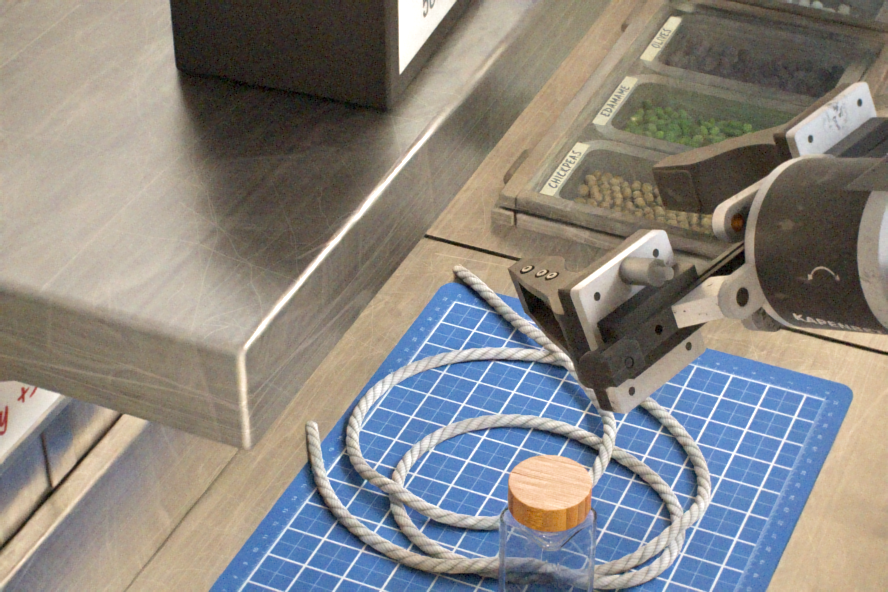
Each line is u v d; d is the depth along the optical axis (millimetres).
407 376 1361
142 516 1204
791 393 1354
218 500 1272
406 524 1239
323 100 602
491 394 1353
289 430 1327
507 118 647
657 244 657
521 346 1395
